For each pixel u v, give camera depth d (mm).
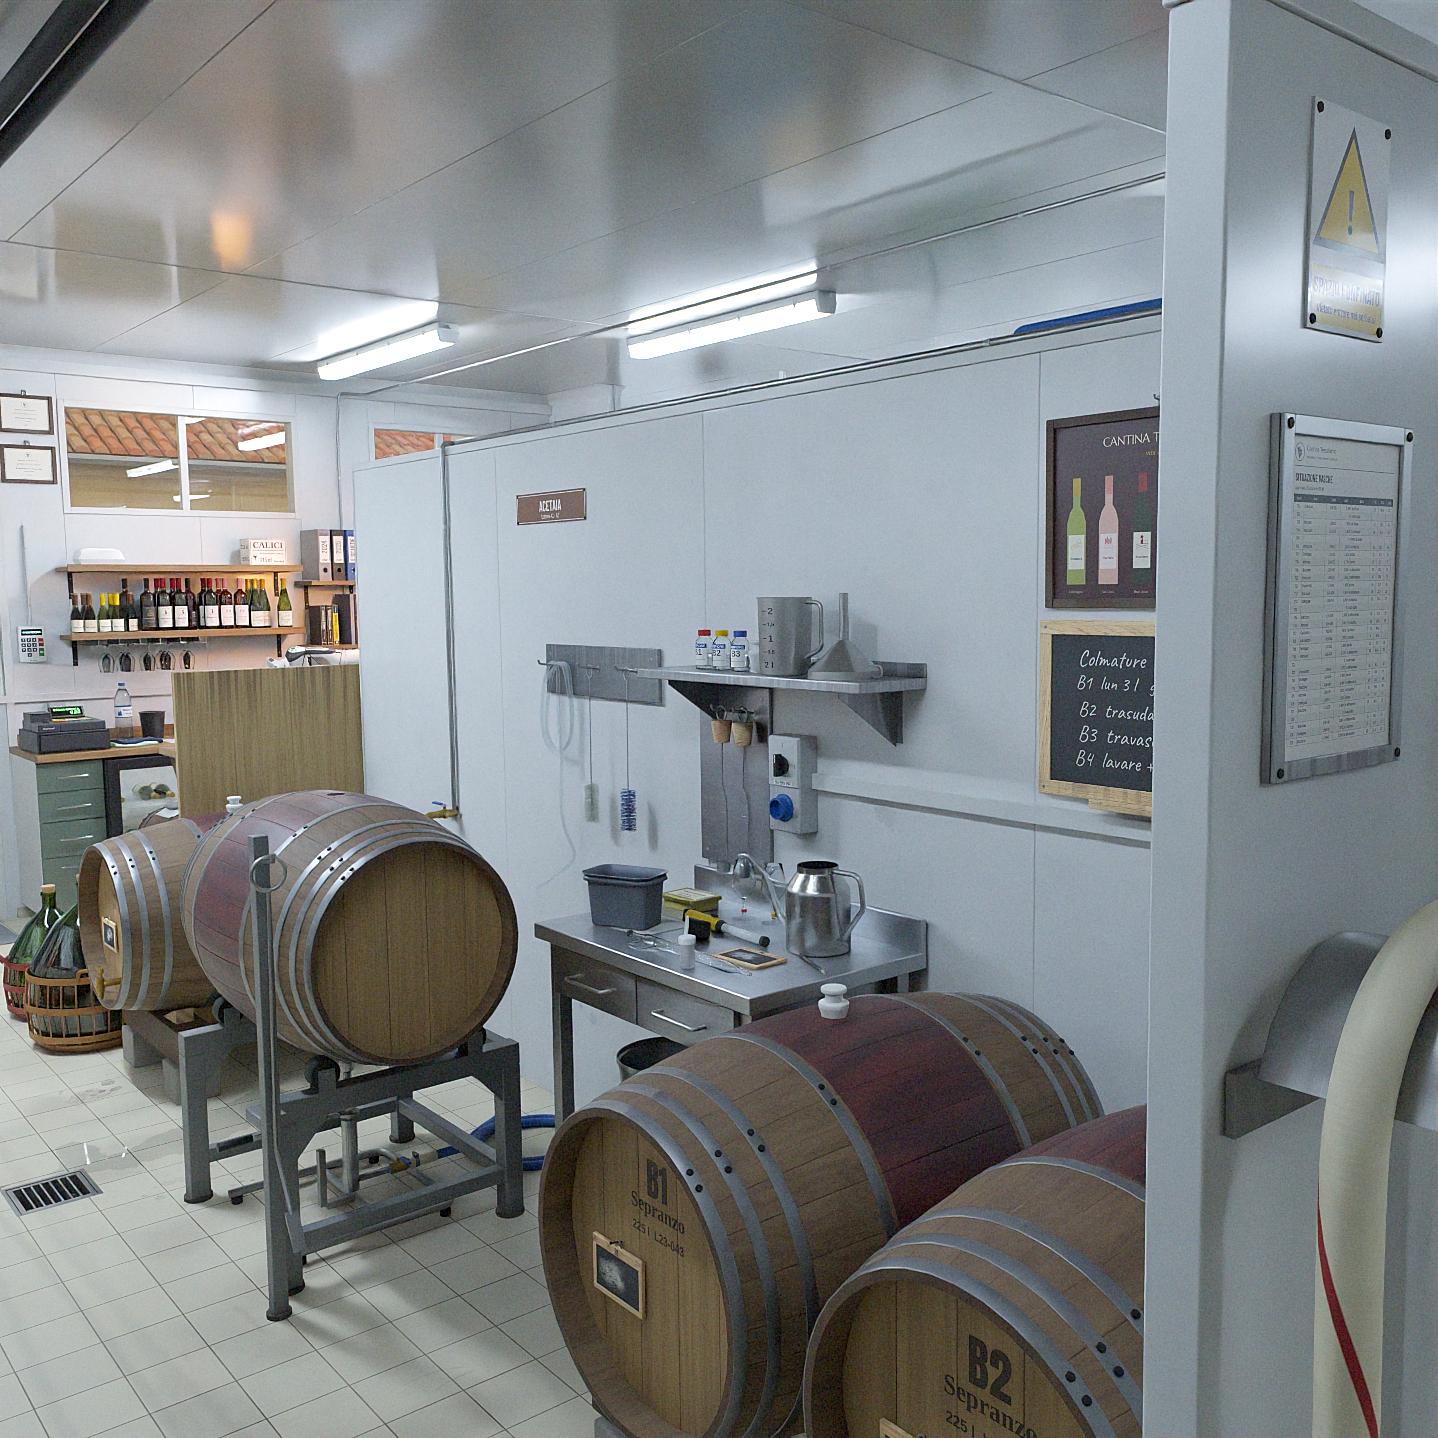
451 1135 3975
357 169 4178
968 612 3063
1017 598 2953
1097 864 2843
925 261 5447
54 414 7269
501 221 4779
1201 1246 1221
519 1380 2980
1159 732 1213
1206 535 1163
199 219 4723
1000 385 2947
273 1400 2923
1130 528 2713
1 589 7149
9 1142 4318
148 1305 3320
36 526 7252
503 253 5233
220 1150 3580
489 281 5704
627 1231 2367
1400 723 1363
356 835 3391
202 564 7563
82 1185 4020
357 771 5644
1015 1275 1675
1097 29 3196
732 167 4196
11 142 3382
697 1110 2218
